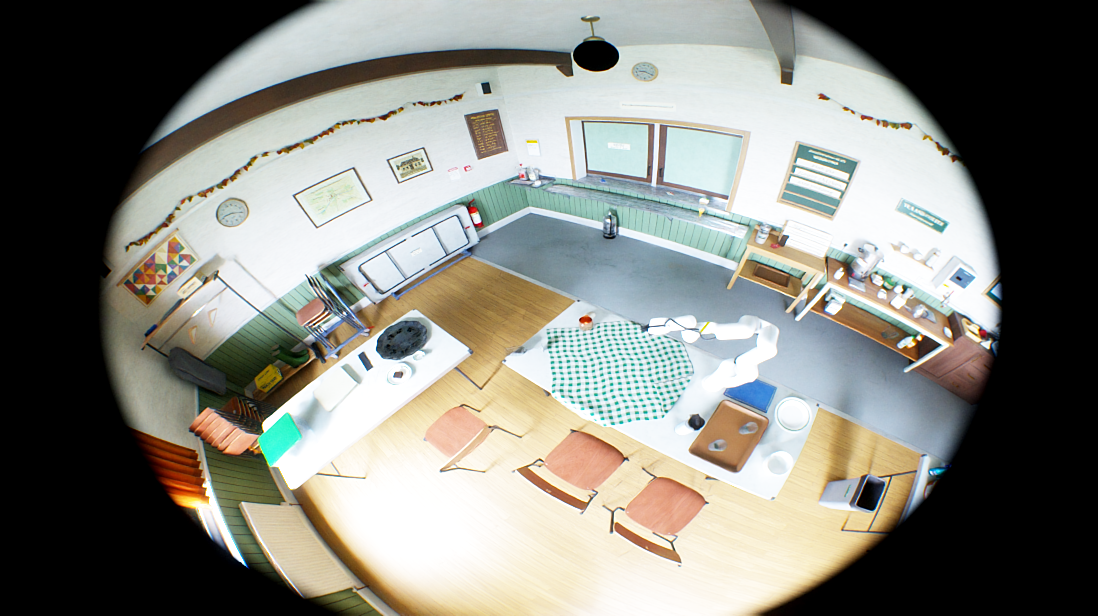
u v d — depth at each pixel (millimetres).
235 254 1783
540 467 1757
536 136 3301
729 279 2990
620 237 3852
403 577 970
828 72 804
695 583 822
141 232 827
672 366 1542
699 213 2697
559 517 1433
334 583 649
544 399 2200
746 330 1011
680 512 1073
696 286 2967
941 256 1061
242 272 1920
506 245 4003
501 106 3034
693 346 2395
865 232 1630
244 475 1161
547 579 1023
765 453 1034
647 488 1229
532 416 2093
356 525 1314
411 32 730
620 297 2973
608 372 1573
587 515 1426
